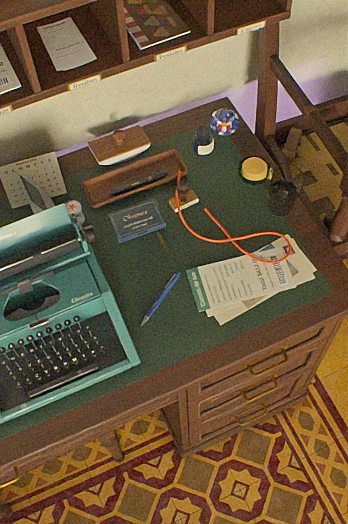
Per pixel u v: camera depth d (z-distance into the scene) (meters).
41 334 1.122
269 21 0.999
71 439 1.105
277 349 1.290
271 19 0.997
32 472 1.793
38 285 1.176
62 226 1.173
